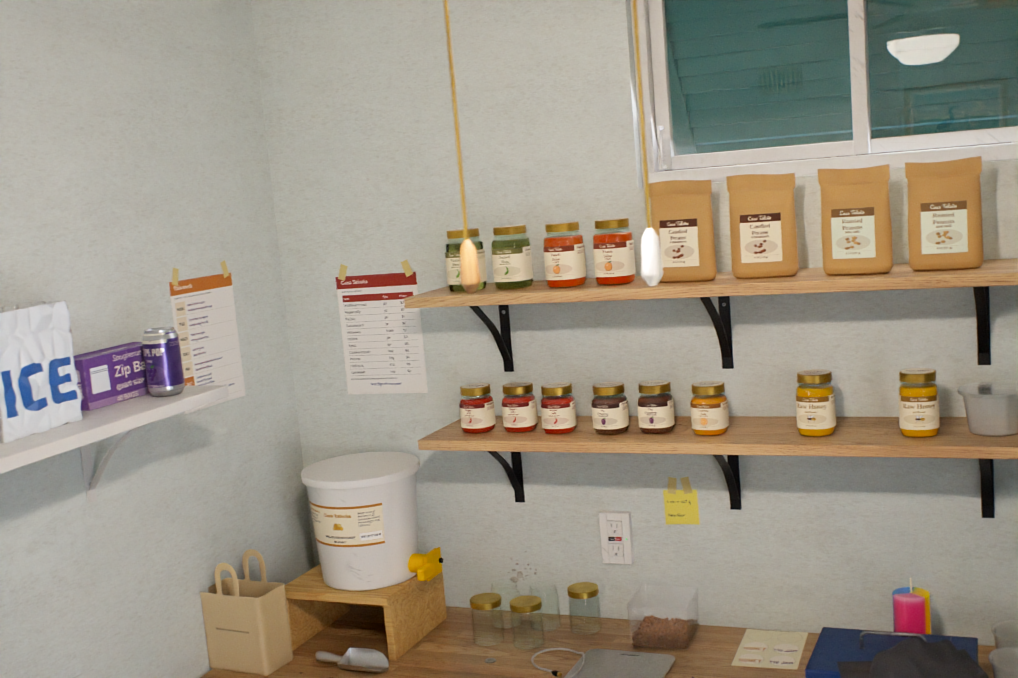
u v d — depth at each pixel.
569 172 2.586
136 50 2.458
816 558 2.519
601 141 2.547
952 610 2.428
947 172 2.156
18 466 1.820
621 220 2.390
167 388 2.212
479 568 2.842
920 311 2.353
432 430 2.828
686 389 2.567
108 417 2.057
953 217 2.143
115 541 2.379
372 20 2.707
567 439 2.452
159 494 2.500
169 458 2.531
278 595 2.602
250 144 2.810
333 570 2.630
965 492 2.379
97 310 2.344
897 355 2.385
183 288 2.579
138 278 2.453
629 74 2.498
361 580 2.610
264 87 2.846
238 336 2.756
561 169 2.592
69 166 2.283
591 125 2.549
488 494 2.799
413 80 2.693
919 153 2.333
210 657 2.632
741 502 2.562
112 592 2.369
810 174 2.420
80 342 2.301
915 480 2.413
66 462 2.263
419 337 2.797
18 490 2.156
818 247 2.409
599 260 2.405
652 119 2.534
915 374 2.198
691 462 2.591
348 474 2.613
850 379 2.429
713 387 2.355
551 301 2.392
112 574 2.370
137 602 2.434
